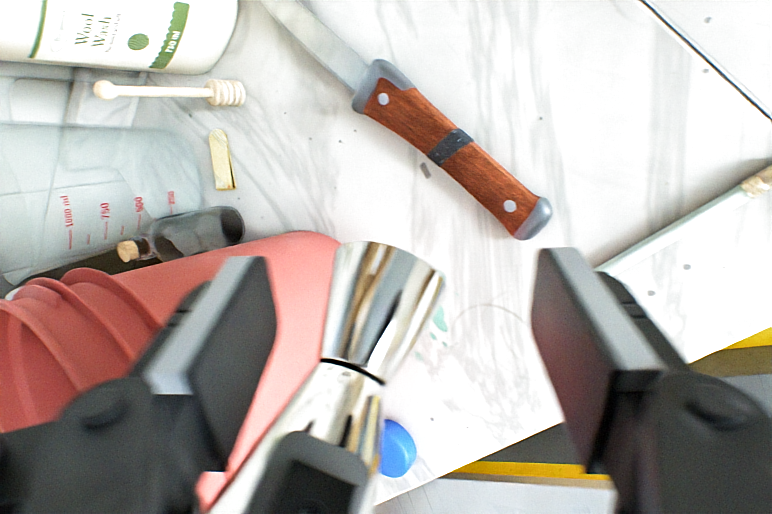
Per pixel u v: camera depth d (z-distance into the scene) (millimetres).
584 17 216
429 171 284
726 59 192
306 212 353
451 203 282
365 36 284
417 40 266
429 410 337
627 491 57
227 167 384
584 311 68
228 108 370
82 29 266
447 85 263
